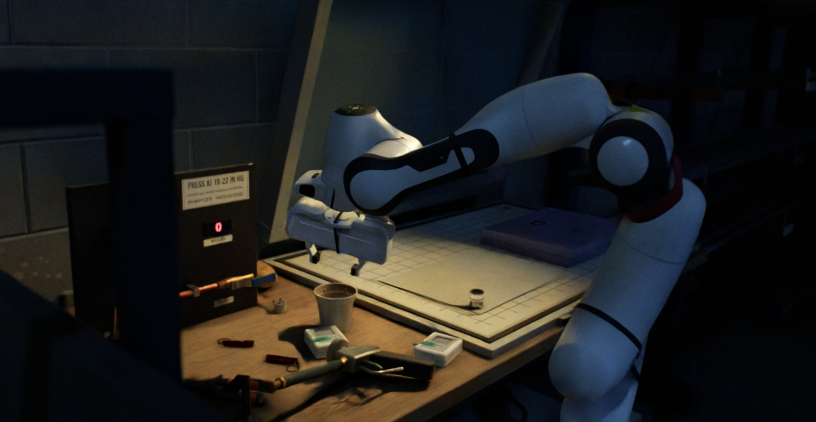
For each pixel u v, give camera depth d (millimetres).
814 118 5590
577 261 1963
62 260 1640
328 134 1201
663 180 969
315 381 1296
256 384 1227
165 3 1715
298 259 1913
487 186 2574
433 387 1292
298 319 1568
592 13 3038
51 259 1621
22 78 393
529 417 2479
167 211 473
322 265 1872
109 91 430
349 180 1111
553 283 1806
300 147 1795
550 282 1806
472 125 1064
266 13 1935
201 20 1794
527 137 1053
